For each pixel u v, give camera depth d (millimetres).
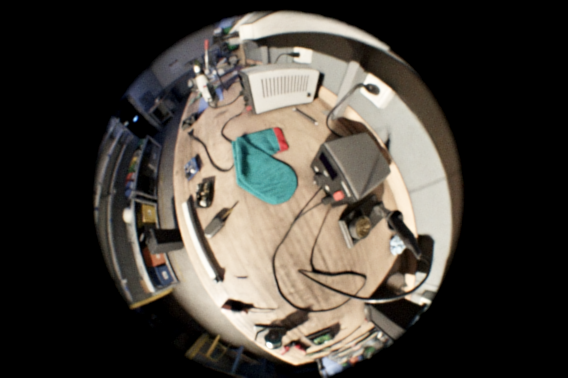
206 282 202
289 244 228
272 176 256
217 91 396
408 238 56
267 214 243
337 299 186
